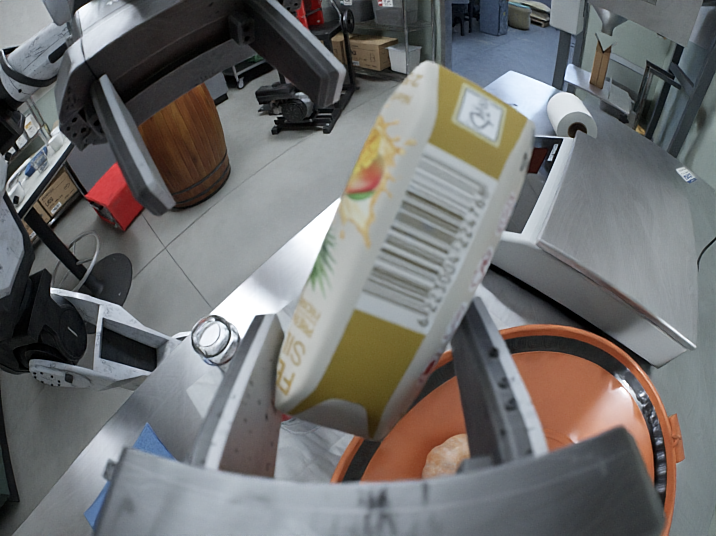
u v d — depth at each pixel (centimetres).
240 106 268.4
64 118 7.4
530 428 5.0
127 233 183.8
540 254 27.7
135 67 9.1
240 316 34.6
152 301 147.9
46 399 112.0
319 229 40.8
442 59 233.7
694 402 19.0
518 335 24.2
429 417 23.1
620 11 50.8
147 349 55.3
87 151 189.4
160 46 8.7
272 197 181.5
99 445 25.0
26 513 64.3
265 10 9.2
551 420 22.6
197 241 168.8
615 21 61.0
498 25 355.9
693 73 54.4
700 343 22.8
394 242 7.0
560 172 33.4
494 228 7.1
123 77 9.0
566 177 30.6
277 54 10.7
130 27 6.8
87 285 142.4
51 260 185.2
